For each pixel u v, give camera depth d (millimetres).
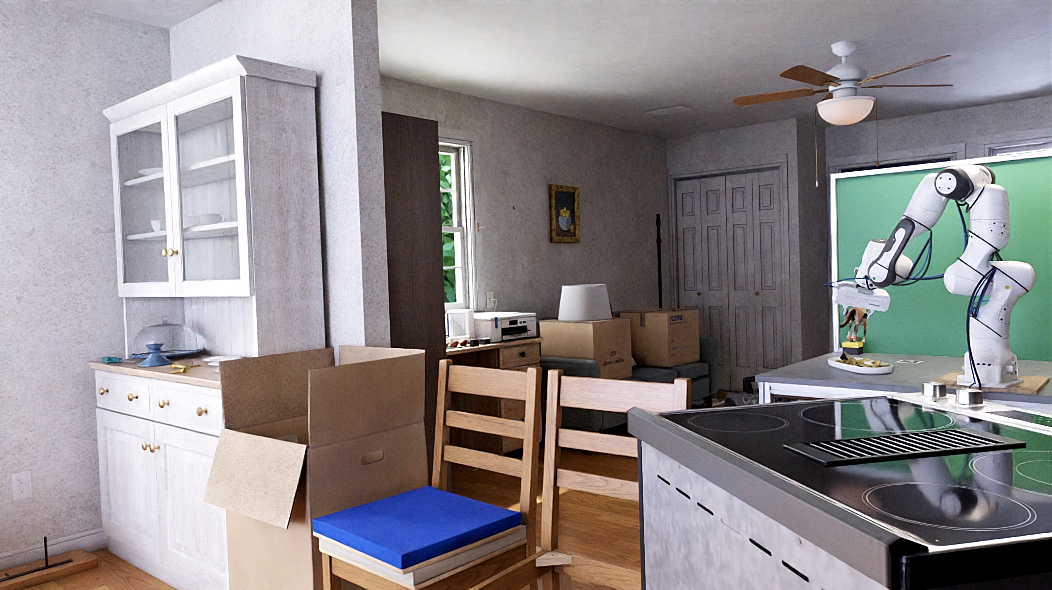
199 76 2756
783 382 2732
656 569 1383
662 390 1889
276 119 2701
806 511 851
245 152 2612
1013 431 1213
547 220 5870
